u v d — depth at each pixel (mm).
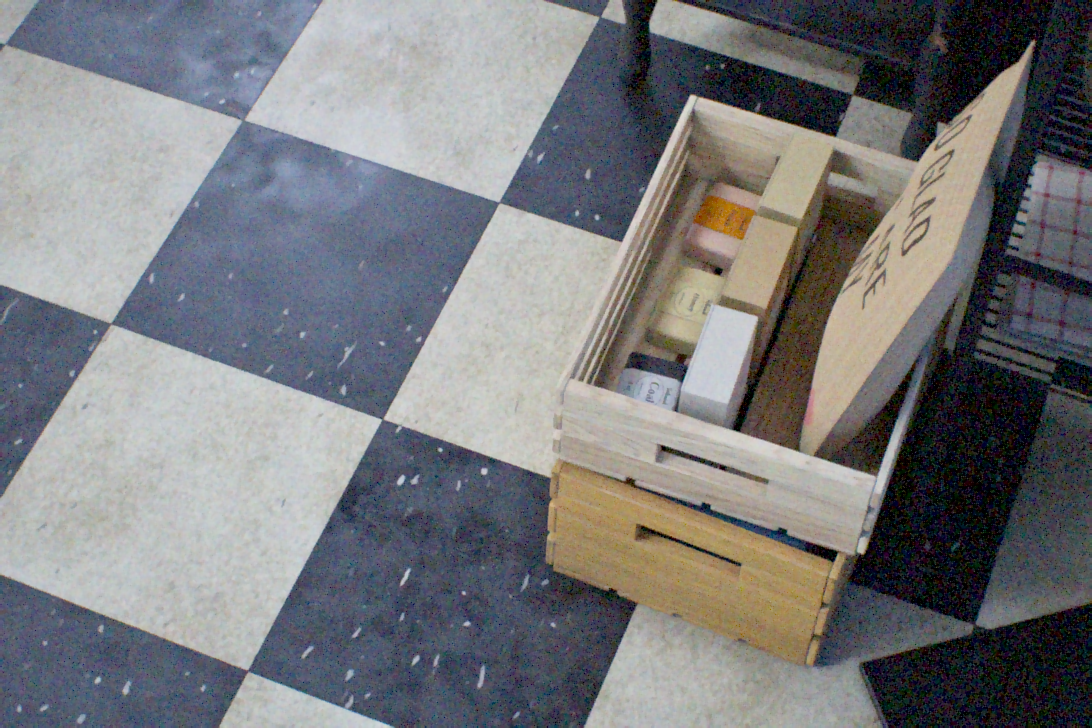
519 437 2159
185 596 2038
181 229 2300
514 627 2032
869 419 1872
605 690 1997
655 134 2404
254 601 2038
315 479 2121
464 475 2130
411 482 2123
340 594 2046
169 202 2321
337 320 2236
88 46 2454
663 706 1989
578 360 1885
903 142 2356
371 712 1974
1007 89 1753
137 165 2351
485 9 2510
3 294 2240
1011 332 1931
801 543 1948
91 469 2118
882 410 1982
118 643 2005
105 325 2222
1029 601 2068
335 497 2110
